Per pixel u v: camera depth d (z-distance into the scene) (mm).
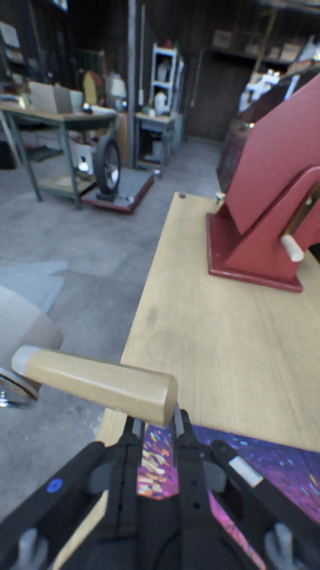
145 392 122
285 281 496
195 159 5667
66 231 1924
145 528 68
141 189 2626
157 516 72
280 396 300
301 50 6101
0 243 1644
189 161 5328
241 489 85
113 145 1983
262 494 80
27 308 206
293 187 344
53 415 852
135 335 340
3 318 183
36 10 5026
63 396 909
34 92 1591
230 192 388
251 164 349
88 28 6979
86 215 2224
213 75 7326
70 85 6853
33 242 1720
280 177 356
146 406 119
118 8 6570
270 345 367
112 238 1953
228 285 478
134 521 65
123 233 2055
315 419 283
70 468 90
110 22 6813
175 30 4854
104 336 1161
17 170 2939
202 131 8562
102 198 2102
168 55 3693
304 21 6204
